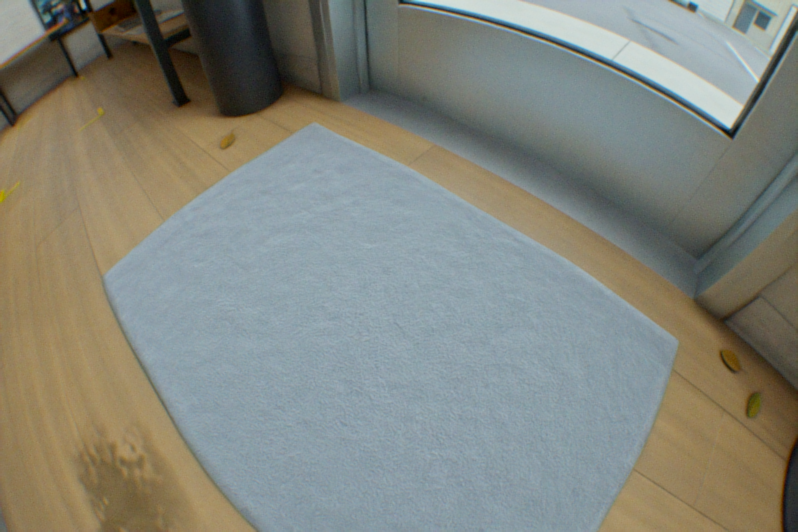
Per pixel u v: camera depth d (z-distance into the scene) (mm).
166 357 415
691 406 363
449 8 536
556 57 466
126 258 518
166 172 663
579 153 566
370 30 676
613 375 401
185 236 545
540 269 503
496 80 579
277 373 412
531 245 530
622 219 567
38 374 372
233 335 440
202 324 448
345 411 386
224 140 714
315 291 482
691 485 295
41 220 601
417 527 307
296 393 397
